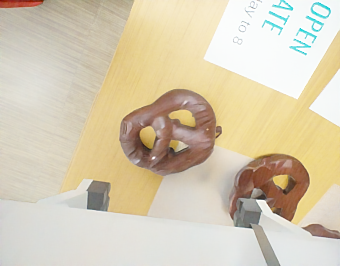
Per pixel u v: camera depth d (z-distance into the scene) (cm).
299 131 30.2
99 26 110.0
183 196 33.1
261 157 31.4
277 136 30.4
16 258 8.5
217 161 31.4
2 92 119.1
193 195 33.1
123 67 27.1
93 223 10.6
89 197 14.9
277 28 26.0
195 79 27.8
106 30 110.6
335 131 30.4
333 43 26.8
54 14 107.9
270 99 28.8
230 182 32.5
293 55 27.0
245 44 26.5
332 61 27.4
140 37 26.1
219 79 27.8
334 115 29.5
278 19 25.7
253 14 25.5
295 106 29.1
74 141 128.7
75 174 31.6
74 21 109.1
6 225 9.9
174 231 10.8
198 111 27.0
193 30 26.0
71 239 9.6
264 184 30.2
